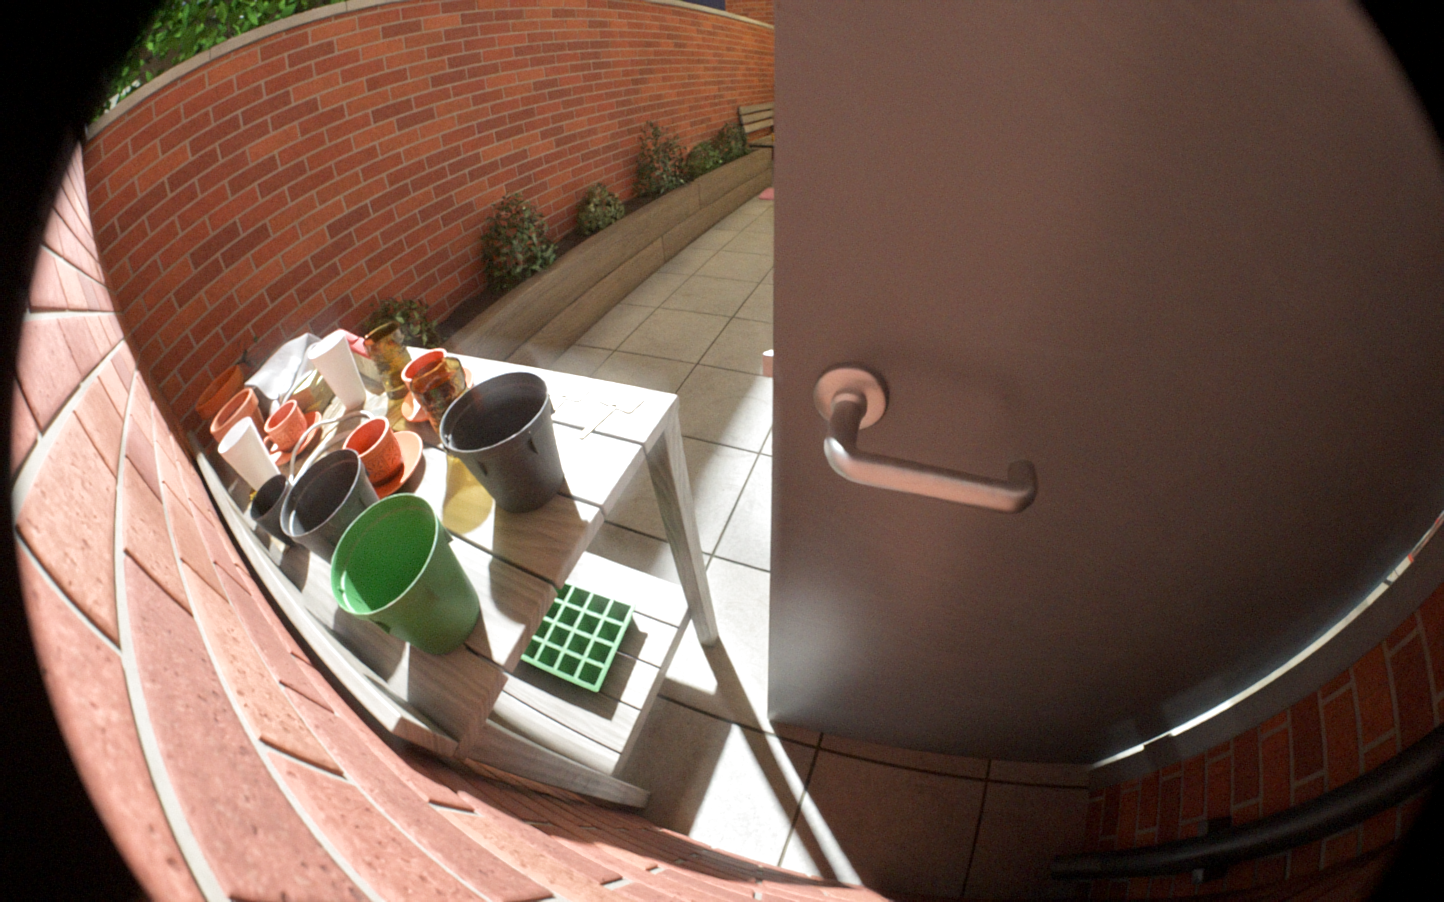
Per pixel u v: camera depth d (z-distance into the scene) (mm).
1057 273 211
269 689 141
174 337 570
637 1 2118
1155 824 512
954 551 398
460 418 458
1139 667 462
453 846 151
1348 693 199
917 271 241
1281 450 205
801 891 485
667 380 1996
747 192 3921
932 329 263
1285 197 110
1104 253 192
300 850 54
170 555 122
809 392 324
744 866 613
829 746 991
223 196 592
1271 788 273
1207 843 306
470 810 242
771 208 3825
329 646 269
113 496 69
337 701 243
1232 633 360
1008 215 200
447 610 343
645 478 1602
